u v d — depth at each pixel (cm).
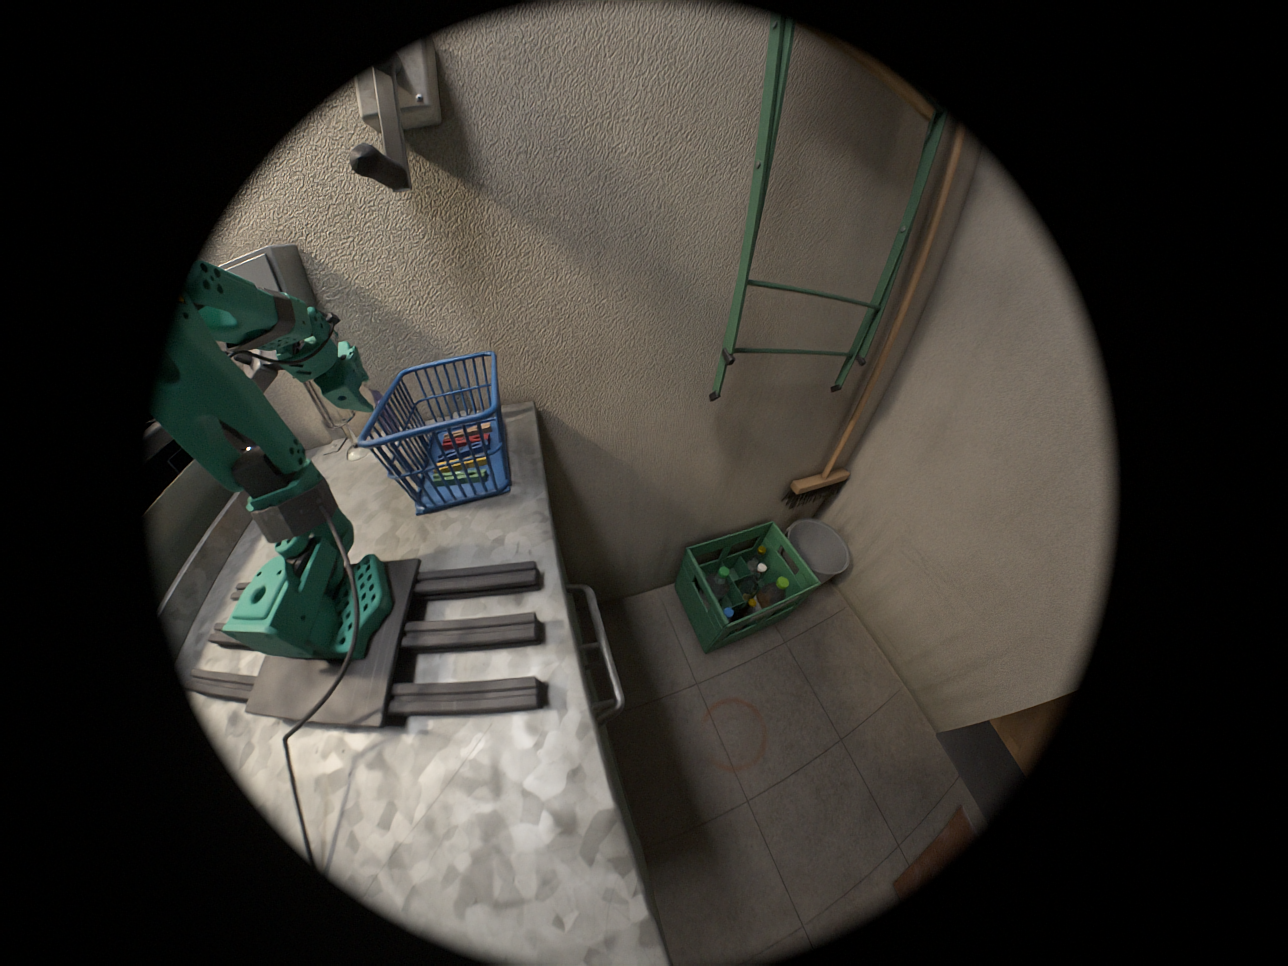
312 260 23.9
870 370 72.3
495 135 23.2
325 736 13.3
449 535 27.9
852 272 49.5
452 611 22.1
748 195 35.8
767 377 62.9
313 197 19.5
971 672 59.9
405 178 18.3
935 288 57.1
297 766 11.3
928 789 56.2
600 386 52.5
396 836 10.3
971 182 36.6
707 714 83.7
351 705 13.6
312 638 13.5
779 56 18.0
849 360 60.6
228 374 9.0
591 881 10.3
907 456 79.2
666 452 68.9
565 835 12.0
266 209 17.4
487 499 31.8
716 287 45.7
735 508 96.1
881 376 75.7
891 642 90.5
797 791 64.4
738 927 39.0
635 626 106.6
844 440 85.7
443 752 14.6
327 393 23.5
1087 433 31.2
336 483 32.7
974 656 59.6
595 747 16.0
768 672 93.2
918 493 77.3
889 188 37.3
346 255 25.6
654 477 73.3
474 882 9.4
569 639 21.4
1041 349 37.1
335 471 34.5
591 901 9.4
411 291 32.1
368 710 13.7
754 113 27.0
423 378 40.5
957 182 36.7
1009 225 33.9
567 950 7.4
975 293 47.7
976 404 55.5
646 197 33.4
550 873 10.4
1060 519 38.6
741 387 62.7
